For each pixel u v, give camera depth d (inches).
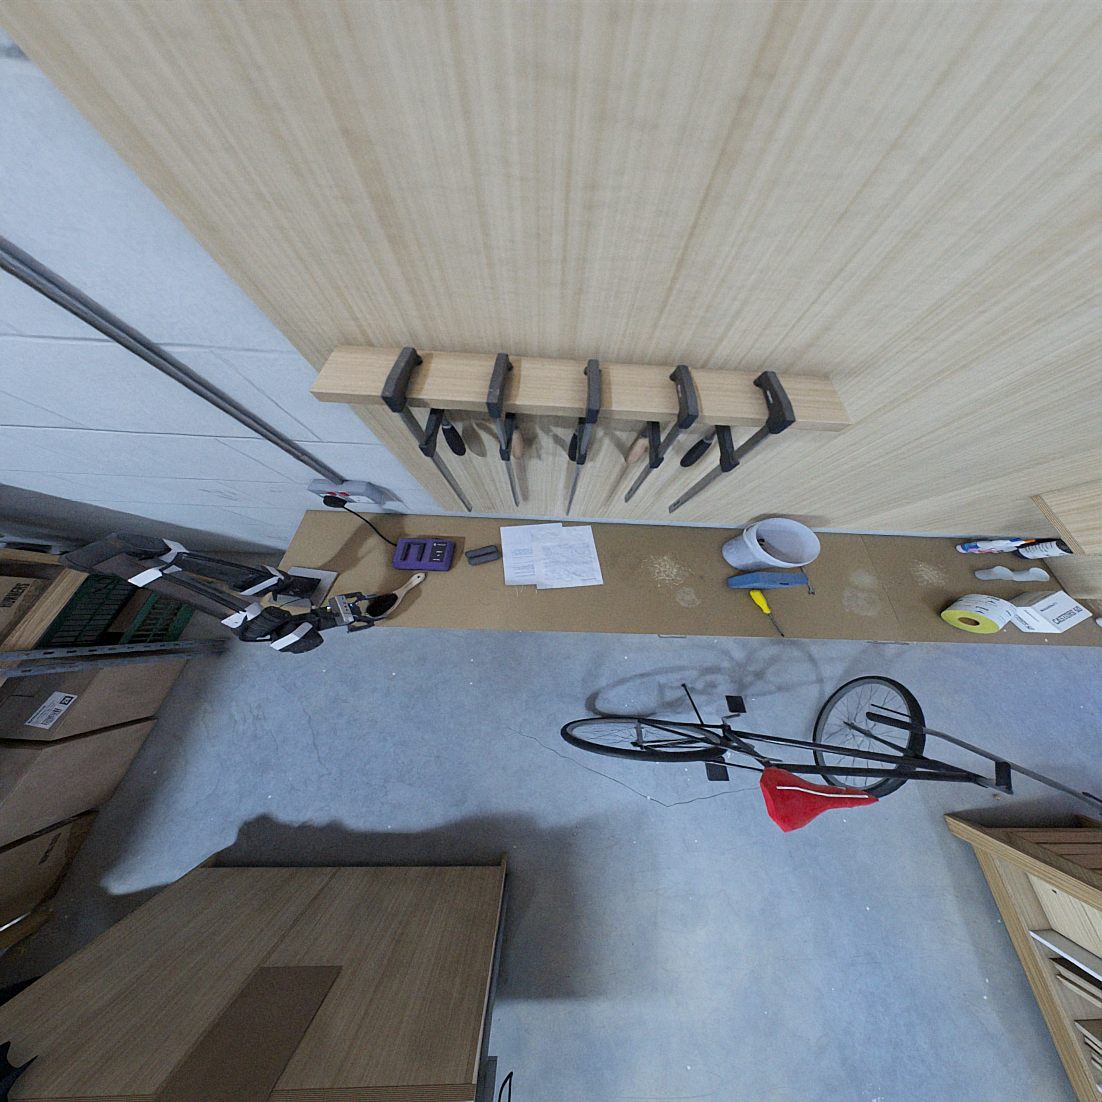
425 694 60.45
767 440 20.89
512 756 56.75
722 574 38.83
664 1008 44.38
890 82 7.04
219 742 55.23
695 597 37.26
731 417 13.78
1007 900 49.18
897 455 22.23
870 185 8.69
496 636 66.09
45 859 44.89
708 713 61.77
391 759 55.54
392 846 50.41
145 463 28.19
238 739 55.58
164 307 13.41
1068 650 71.94
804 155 8.17
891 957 47.96
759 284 11.31
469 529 39.66
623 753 38.10
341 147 8.27
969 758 60.81
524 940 46.57
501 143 8.12
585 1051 42.28
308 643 25.50
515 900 48.42
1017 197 8.84
